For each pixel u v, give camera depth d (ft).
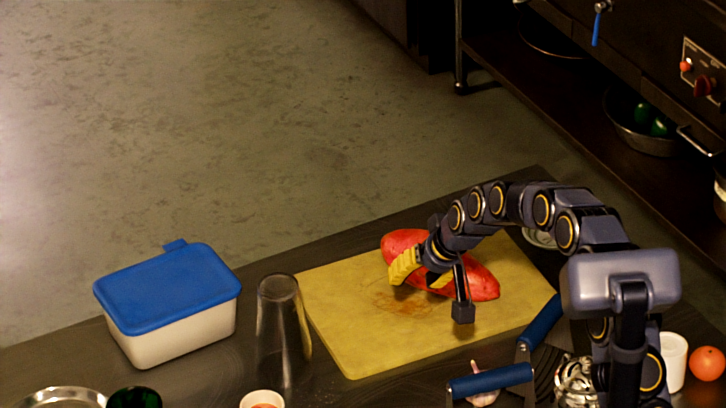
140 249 13.325
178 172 14.201
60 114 15.050
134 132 14.747
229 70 15.554
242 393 7.504
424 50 15.012
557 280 8.081
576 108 13.644
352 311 7.880
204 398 7.486
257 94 15.183
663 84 11.580
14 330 12.546
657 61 11.557
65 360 7.735
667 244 13.099
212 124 14.800
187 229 13.522
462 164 14.127
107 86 15.415
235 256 13.200
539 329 7.133
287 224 13.524
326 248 8.367
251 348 7.758
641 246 13.092
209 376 7.607
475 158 14.193
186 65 15.665
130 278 7.761
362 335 7.734
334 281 8.073
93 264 13.187
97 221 13.663
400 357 7.596
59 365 7.707
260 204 13.767
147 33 16.203
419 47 14.965
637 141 12.948
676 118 11.514
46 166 14.363
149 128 14.790
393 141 14.457
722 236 12.144
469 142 14.398
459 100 14.961
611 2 11.844
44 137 14.745
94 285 7.717
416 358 7.631
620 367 4.515
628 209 13.504
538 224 5.669
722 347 7.620
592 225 5.416
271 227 13.499
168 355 7.669
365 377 7.561
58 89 15.412
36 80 15.565
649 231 13.249
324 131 14.631
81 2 16.796
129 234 13.498
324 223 13.514
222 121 14.833
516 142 14.370
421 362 7.630
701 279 12.719
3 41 16.212
